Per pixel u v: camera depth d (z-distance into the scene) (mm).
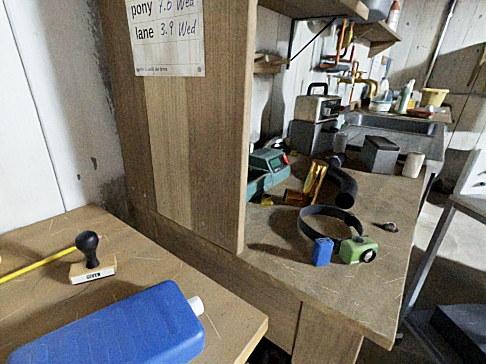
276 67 959
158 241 610
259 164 706
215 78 348
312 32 1163
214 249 471
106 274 351
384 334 319
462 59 2423
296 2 753
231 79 333
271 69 936
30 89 421
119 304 279
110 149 552
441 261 1795
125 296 329
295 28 1033
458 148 2634
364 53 1947
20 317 299
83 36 455
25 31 394
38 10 400
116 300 323
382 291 381
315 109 899
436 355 988
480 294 1543
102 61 491
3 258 385
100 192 561
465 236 2092
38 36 408
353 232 519
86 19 452
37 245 414
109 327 254
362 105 2296
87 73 476
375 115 1895
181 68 377
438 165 926
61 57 438
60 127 465
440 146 1113
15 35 389
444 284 1599
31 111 425
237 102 339
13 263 376
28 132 430
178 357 242
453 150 2662
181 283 353
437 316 1054
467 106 2499
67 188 503
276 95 1060
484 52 2080
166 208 528
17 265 373
